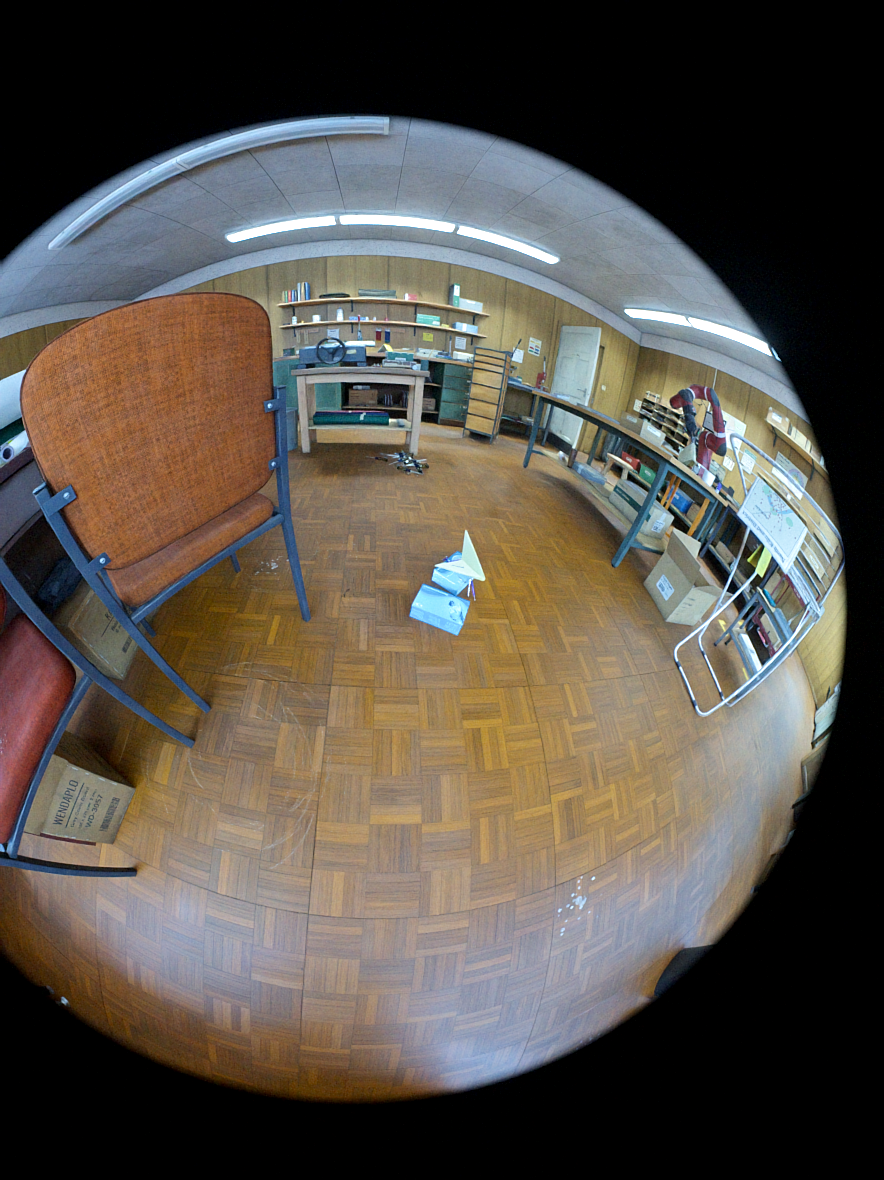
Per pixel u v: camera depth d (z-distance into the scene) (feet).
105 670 2.373
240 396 1.176
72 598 1.959
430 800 1.880
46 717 0.810
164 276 4.465
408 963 0.912
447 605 3.008
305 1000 0.626
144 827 1.540
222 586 3.493
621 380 7.030
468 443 8.255
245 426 1.334
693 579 2.288
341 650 2.857
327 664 2.748
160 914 1.000
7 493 0.798
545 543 4.239
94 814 1.230
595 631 2.940
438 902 1.288
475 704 2.428
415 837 1.683
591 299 4.222
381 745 2.214
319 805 1.874
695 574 2.215
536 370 8.553
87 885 0.913
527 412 10.384
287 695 2.522
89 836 1.106
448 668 2.699
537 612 3.174
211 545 1.694
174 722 2.264
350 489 5.293
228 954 0.881
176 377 0.826
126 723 2.184
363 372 5.202
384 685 2.594
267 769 2.055
